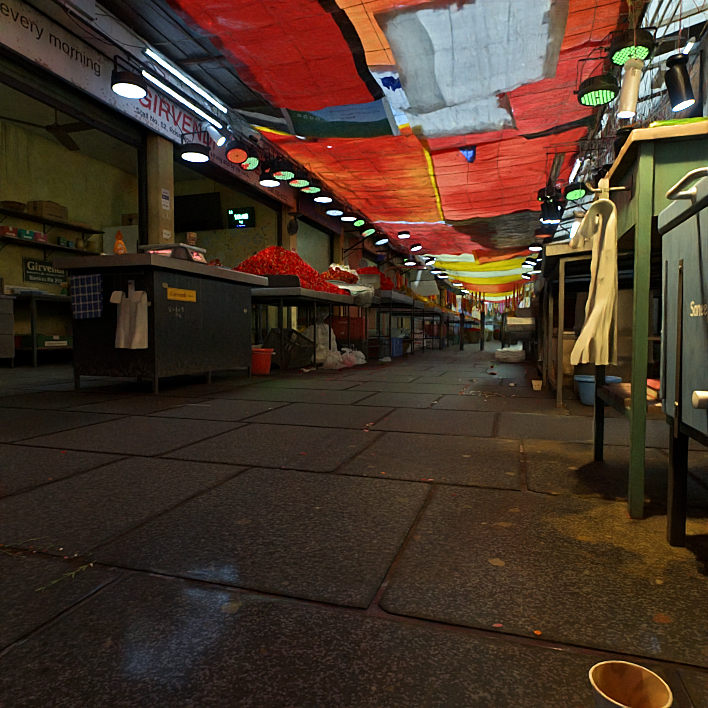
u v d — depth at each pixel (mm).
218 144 5211
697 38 4505
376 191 8196
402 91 4594
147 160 4771
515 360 6482
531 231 11724
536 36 3775
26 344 5653
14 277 5924
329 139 6009
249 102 5312
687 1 3918
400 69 4183
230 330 3979
